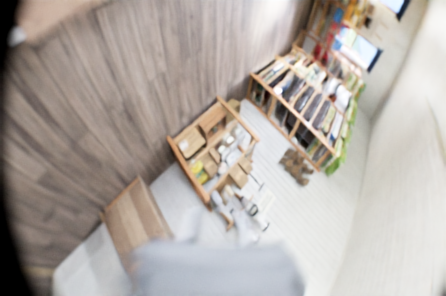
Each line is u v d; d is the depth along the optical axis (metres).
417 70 1.389
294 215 1.936
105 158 1.105
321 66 3.023
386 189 1.392
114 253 1.237
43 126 0.543
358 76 2.712
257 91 2.757
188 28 1.207
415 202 0.808
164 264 0.063
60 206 0.811
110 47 0.763
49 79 0.497
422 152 0.917
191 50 1.372
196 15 1.192
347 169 2.395
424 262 0.481
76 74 0.638
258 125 2.637
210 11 1.279
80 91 0.704
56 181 0.728
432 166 0.725
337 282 1.421
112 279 1.097
